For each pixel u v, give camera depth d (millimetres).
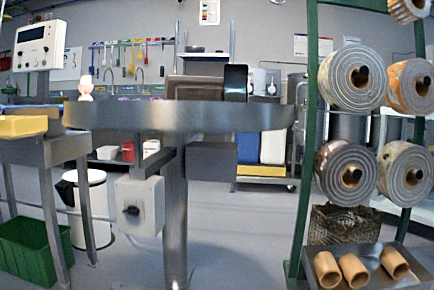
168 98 828
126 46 3469
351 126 2712
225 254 1508
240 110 618
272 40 3254
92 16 3476
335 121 2829
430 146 2316
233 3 3242
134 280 1205
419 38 966
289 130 2921
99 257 1372
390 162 927
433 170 889
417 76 845
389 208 1698
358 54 873
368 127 2700
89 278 1166
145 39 3437
